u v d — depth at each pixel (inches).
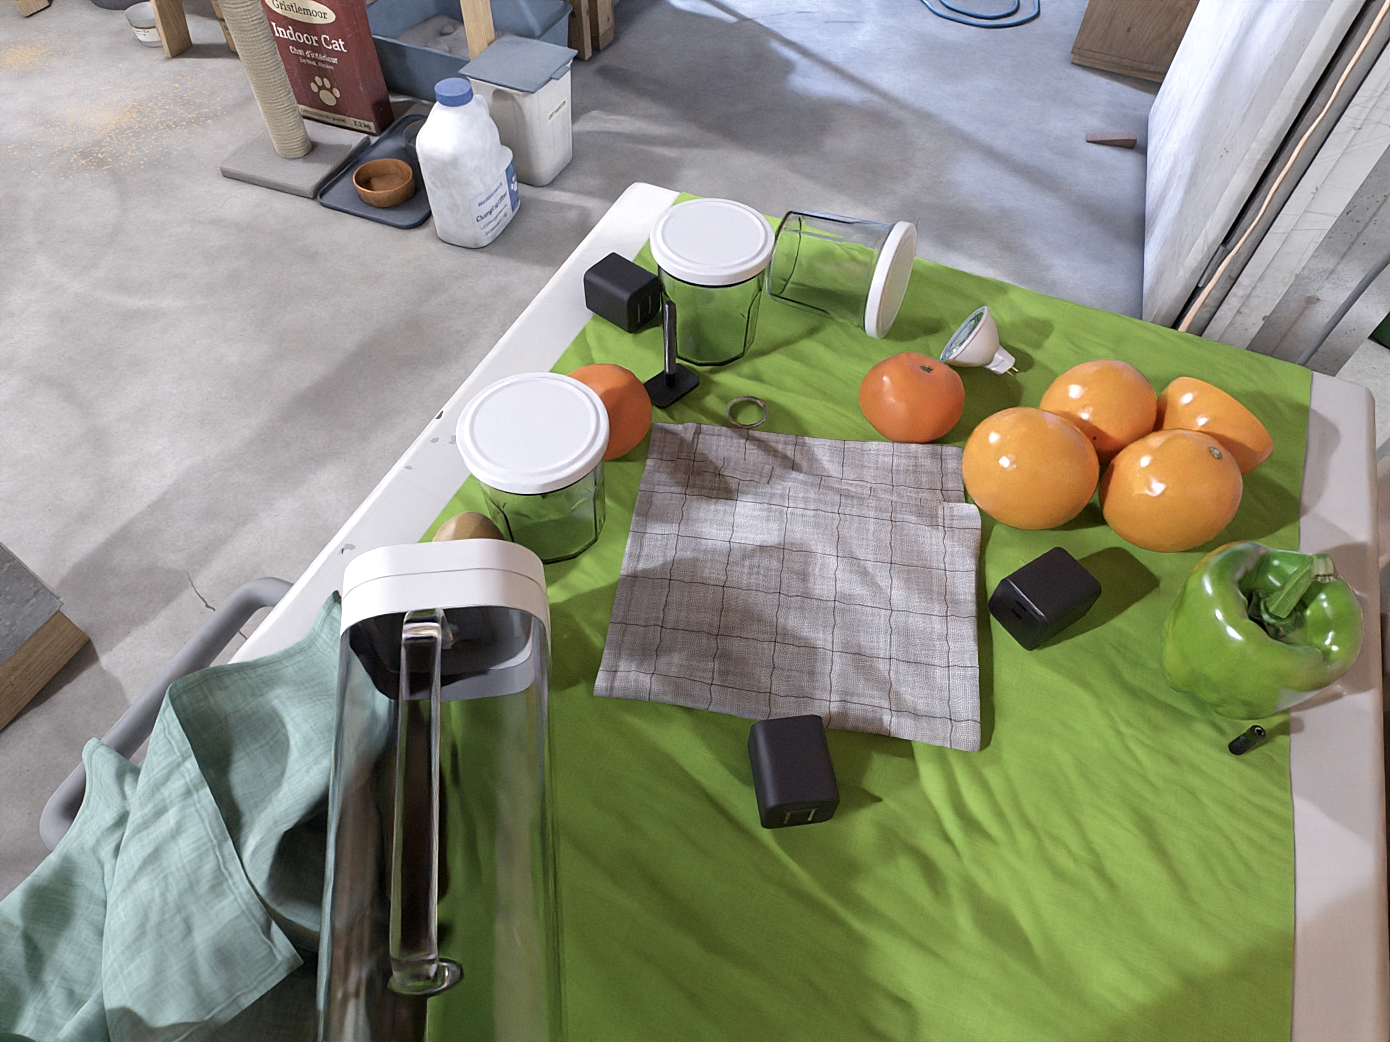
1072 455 20.48
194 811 15.99
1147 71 103.23
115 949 14.88
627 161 91.42
